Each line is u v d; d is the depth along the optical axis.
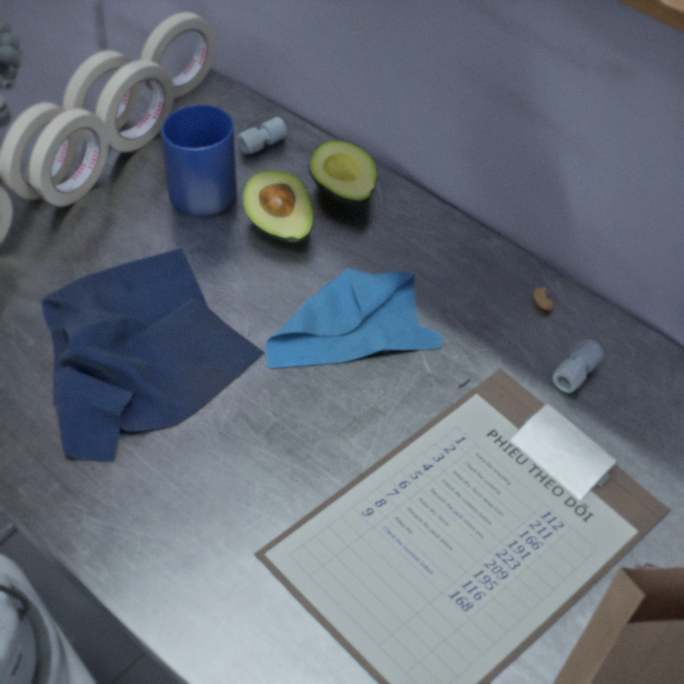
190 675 0.835
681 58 0.894
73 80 1.179
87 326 1.016
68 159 1.201
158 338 1.053
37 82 1.781
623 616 0.653
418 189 1.221
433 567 0.906
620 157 1.014
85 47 1.595
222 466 0.969
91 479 0.953
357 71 1.204
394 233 1.173
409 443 0.990
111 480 0.953
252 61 1.328
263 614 0.874
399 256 1.150
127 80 1.168
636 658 0.650
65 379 0.997
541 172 1.102
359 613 0.875
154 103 1.250
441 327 1.087
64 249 1.140
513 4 0.989
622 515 0.945
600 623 0.684
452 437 0.995
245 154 1.251
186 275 1.119
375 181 1.178
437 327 1.087
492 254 1.158
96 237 1.153
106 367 0.997
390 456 0.979
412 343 1.065
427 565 0.907
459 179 1.198
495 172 1.150
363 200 1.165
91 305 1.065
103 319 1.032
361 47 1.175
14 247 1.139
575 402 1.031
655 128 0.962
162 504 0.939
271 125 1.246
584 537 0.929
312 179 1.225
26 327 1.066
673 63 0.903
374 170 1.188
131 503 0.938
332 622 0.869
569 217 1.113
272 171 1.167
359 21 1.151
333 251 1.151
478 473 0.970
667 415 1.024
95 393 0.987
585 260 1.135
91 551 0.905
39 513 0.926
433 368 1.052
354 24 1.159
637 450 0.996
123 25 1.483
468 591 0.892
